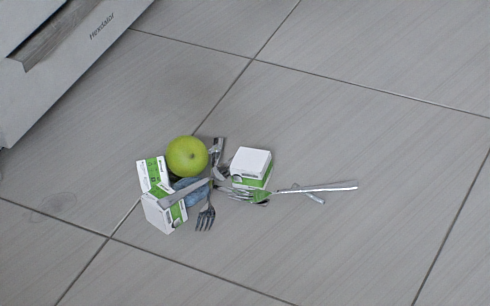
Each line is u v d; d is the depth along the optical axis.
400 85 1.562
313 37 1.683
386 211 1.365
